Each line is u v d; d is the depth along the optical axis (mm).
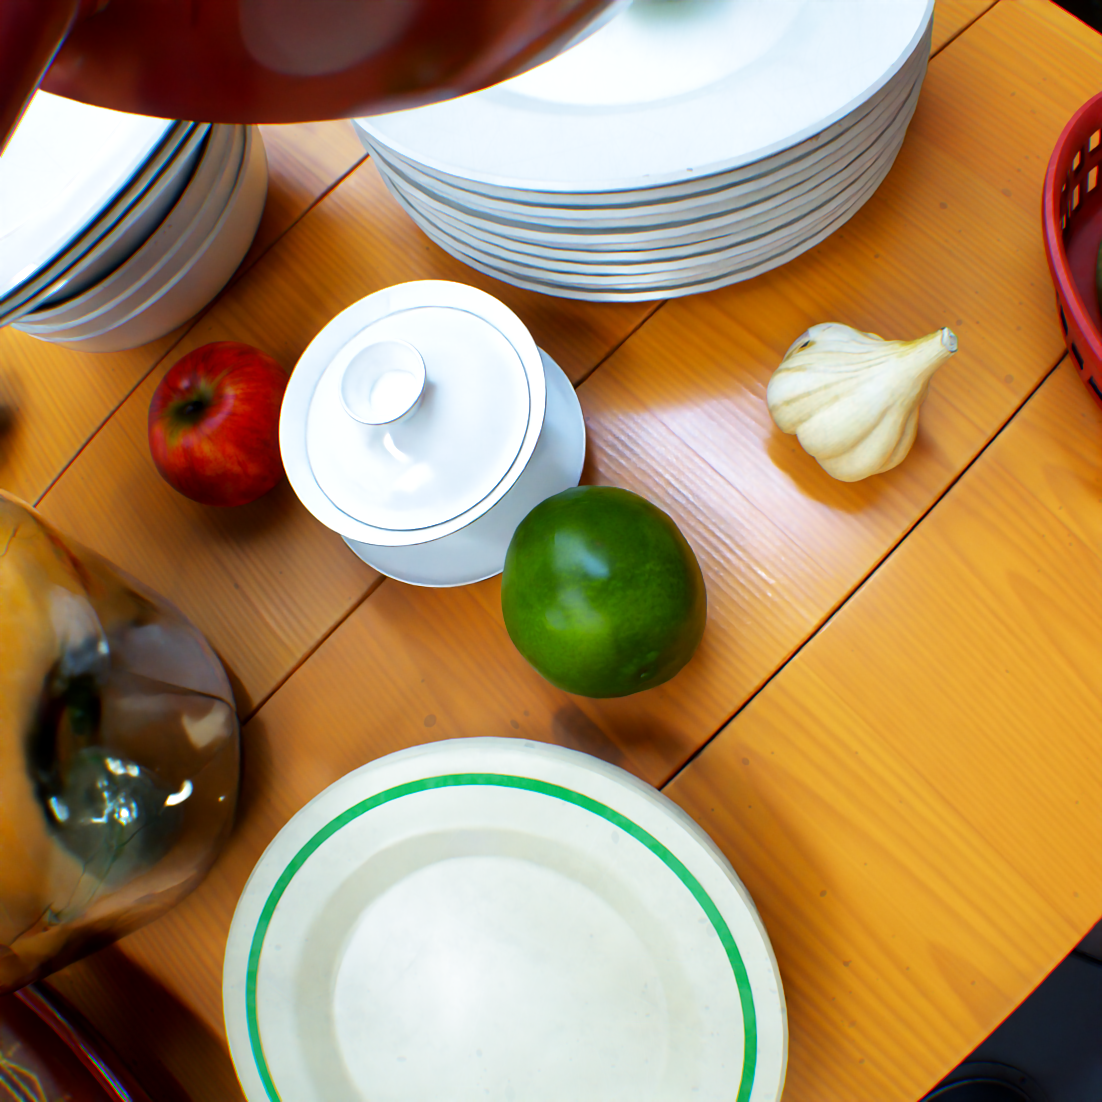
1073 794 308
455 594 368
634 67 310
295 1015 294
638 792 287
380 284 406
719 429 362
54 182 291
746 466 357
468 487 307
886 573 339
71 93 52
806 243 349
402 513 309
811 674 336
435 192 325
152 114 55
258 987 296
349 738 363
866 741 327
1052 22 376
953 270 359
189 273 362
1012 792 313
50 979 365
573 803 291
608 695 308
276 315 414
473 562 355
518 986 292
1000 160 365
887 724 327
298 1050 291
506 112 301
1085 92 365
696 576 301
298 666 376
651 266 334
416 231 409
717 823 331
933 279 359
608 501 302
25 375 440
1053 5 379
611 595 284
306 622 377
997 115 370
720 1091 263
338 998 301
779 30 303
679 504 359
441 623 366
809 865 321
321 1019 298
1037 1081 776
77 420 425
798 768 330
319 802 305
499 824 297
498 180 289
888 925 311
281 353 408
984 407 345
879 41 279
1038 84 370
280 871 304
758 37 304
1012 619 326
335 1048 297
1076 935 296
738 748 335
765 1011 265
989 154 367
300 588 381
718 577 350
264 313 415
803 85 281
